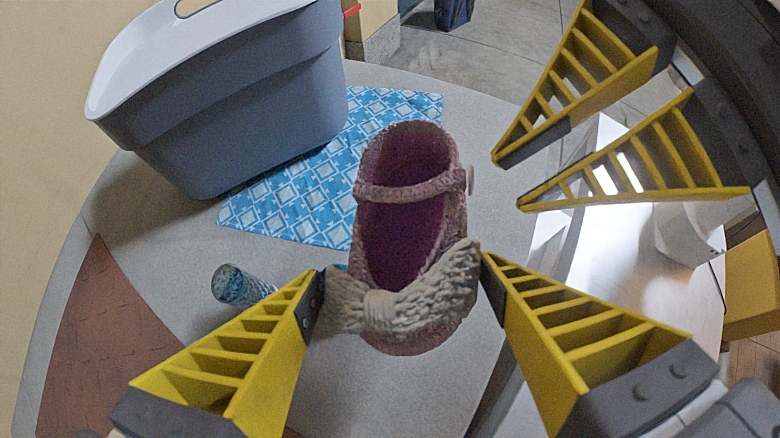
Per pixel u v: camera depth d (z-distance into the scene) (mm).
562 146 1074
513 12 1740
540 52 1443
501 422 239
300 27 184
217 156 251
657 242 324
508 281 81
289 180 329
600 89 67
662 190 55
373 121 371
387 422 210
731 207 197
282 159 311
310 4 172
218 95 193
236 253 286
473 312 258
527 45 1475
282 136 281
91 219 307
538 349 56
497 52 1406
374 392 223
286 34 182
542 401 51
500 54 1397
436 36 1476
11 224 151
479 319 254
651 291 294
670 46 50
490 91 1226
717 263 300
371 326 84
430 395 222
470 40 1463
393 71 427
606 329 55
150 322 234
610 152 66
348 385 226
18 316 155
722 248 239
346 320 89
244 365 56
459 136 359
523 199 84
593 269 316
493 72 1304
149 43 190
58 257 266
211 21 181
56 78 185
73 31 176
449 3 1311
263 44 179
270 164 307
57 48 160
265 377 54
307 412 212
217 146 241
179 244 289
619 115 1202
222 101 205
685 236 277
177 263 277
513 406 246
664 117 57
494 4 1800
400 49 1398
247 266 279
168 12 201
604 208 358
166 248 286
